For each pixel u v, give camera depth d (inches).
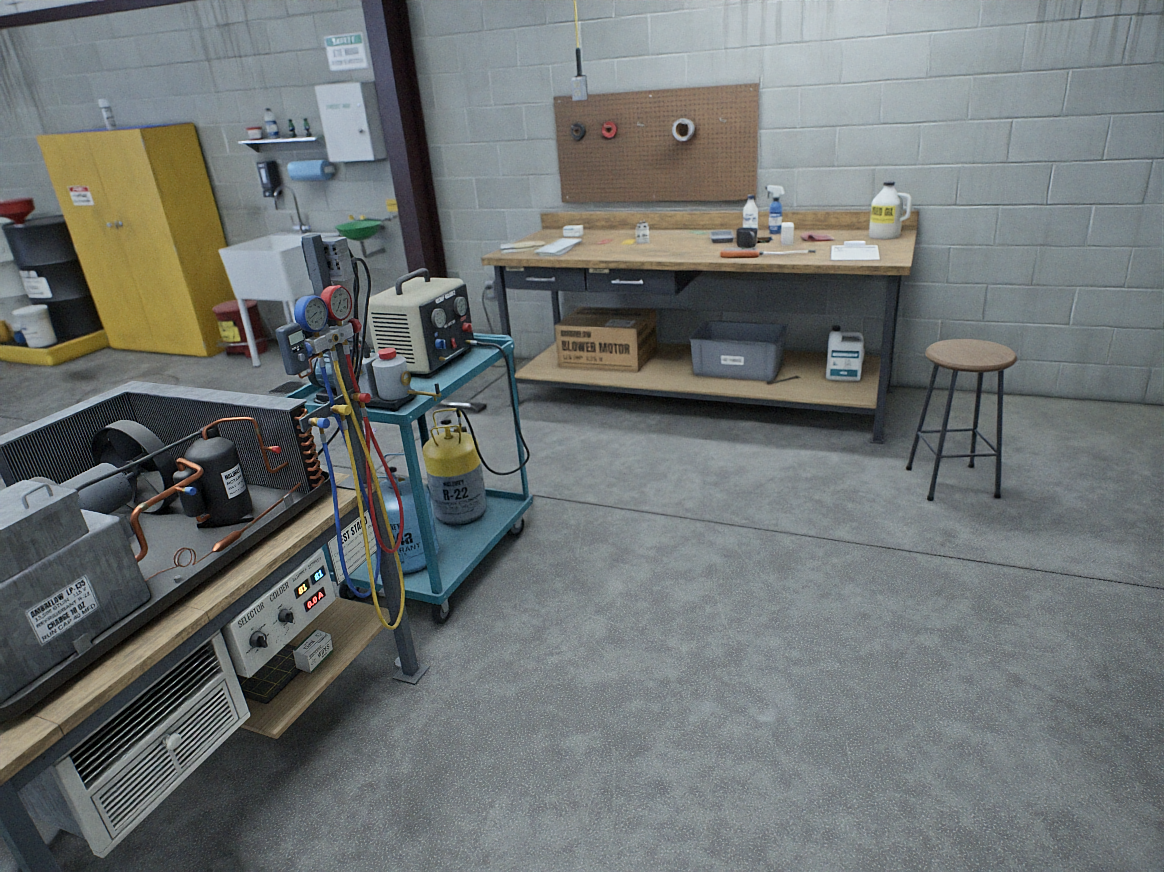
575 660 102.47
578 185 184.70
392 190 206.28
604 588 116.19
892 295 139.68
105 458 84.24
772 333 172.36
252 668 75.03
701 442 158.18
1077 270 153.51
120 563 66.54
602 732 91.03
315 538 81.86
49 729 57.49
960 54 145.81
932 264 163.20
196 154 223.00
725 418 167.87
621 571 119.78
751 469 146.30
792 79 158.44
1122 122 140.85
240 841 81.28
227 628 72.48
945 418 126.38
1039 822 76.58
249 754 91.94
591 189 183.88
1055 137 145.65
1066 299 156.42
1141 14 133.69
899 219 153.44
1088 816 76.77
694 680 97.57
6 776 54.78
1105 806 77.62
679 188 175.78
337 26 192.17
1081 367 160.65
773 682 96.27
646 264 153.53
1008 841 75.01
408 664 100.74
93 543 64.09
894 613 106.29
